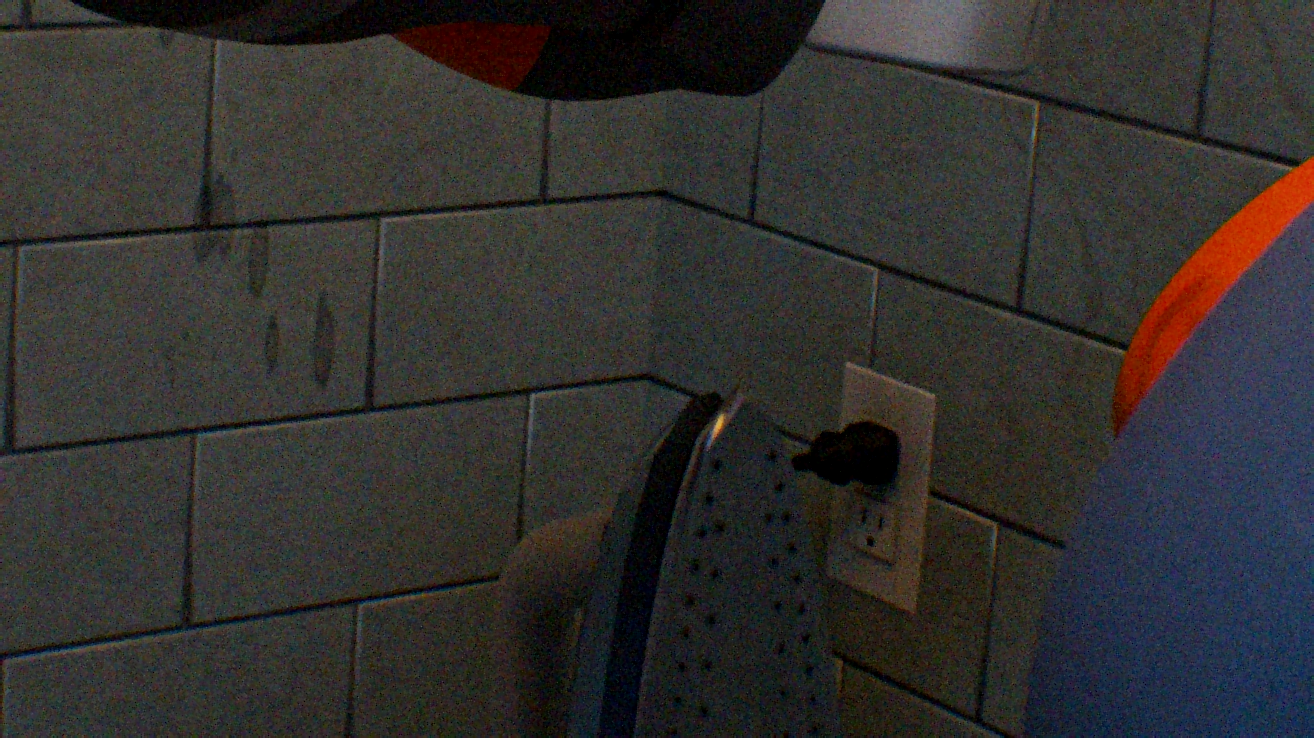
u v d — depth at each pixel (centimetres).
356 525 163.8
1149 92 142.4
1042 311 148.5
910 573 156.5
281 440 160.1
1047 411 148.4
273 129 156.7
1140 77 142.8
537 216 167.3
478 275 165.6
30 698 153.9
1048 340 148.2
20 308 150.0
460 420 166.6
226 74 154.5
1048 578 148.8
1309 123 134.8
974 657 153.1
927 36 111.6
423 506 166.1
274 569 161.2
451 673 169.1
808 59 161.5
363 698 165.9
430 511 166.4
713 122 168.0
